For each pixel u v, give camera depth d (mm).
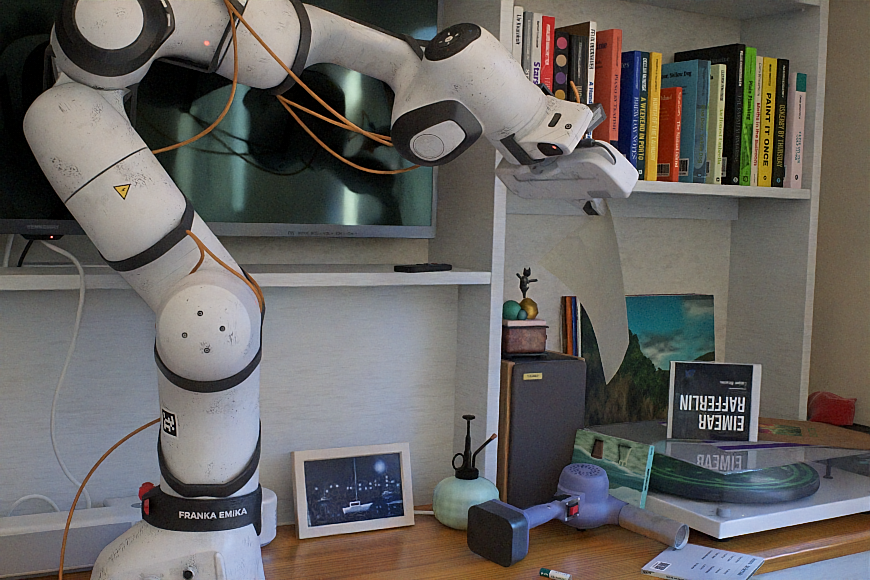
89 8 1067
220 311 1071
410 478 1546
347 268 1549
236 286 1115
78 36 1067
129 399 1412
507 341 1634
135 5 1087
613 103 1677
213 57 1185
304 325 1529
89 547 1297
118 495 1414
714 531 1469
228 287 1096
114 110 1147
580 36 1631
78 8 1068
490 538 1389
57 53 1126
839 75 2049
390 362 1604
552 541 1491
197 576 1145
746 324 2037
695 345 1983
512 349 1637
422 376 1634
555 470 1648
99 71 1096
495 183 1561
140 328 1412
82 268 1280
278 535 1480
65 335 1364
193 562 1143
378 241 1689
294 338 1523
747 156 1831
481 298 1595
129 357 1407
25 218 1316
